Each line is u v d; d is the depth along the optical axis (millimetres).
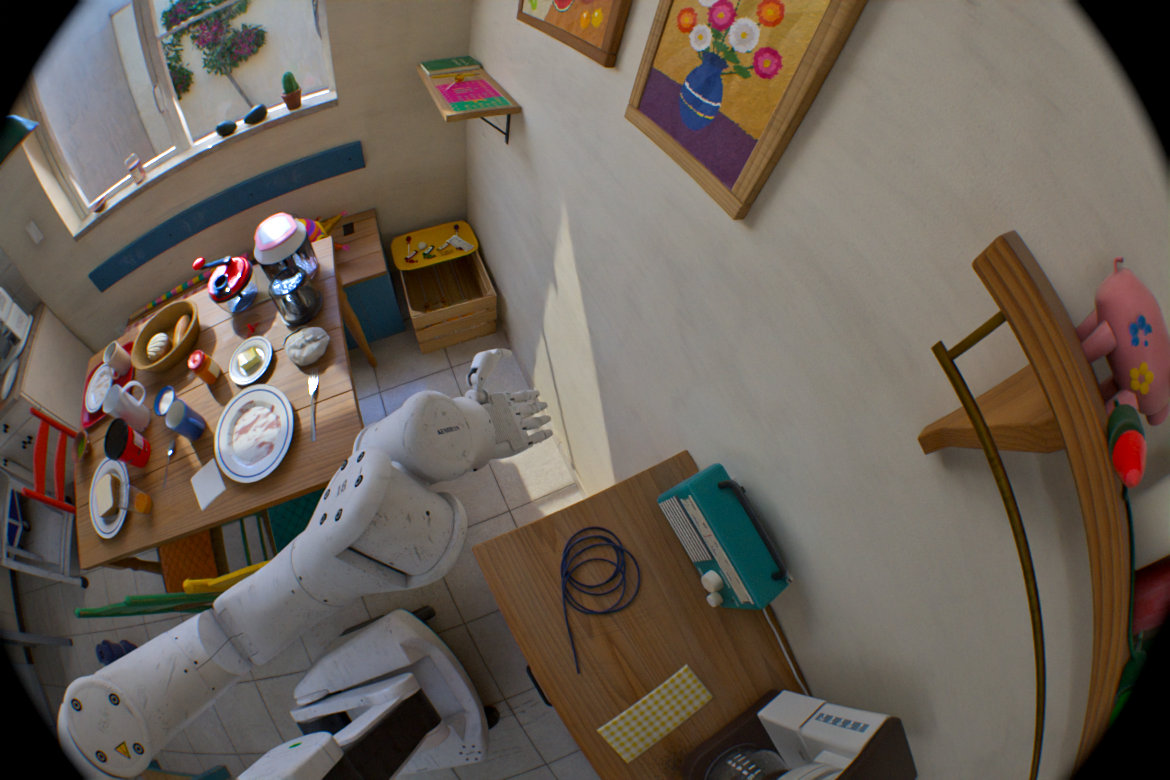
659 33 376
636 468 1004
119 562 517
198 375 683
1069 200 92
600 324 918
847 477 413
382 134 1209
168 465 613
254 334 830
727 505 556
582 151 709
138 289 949
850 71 223
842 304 358
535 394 551
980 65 107
